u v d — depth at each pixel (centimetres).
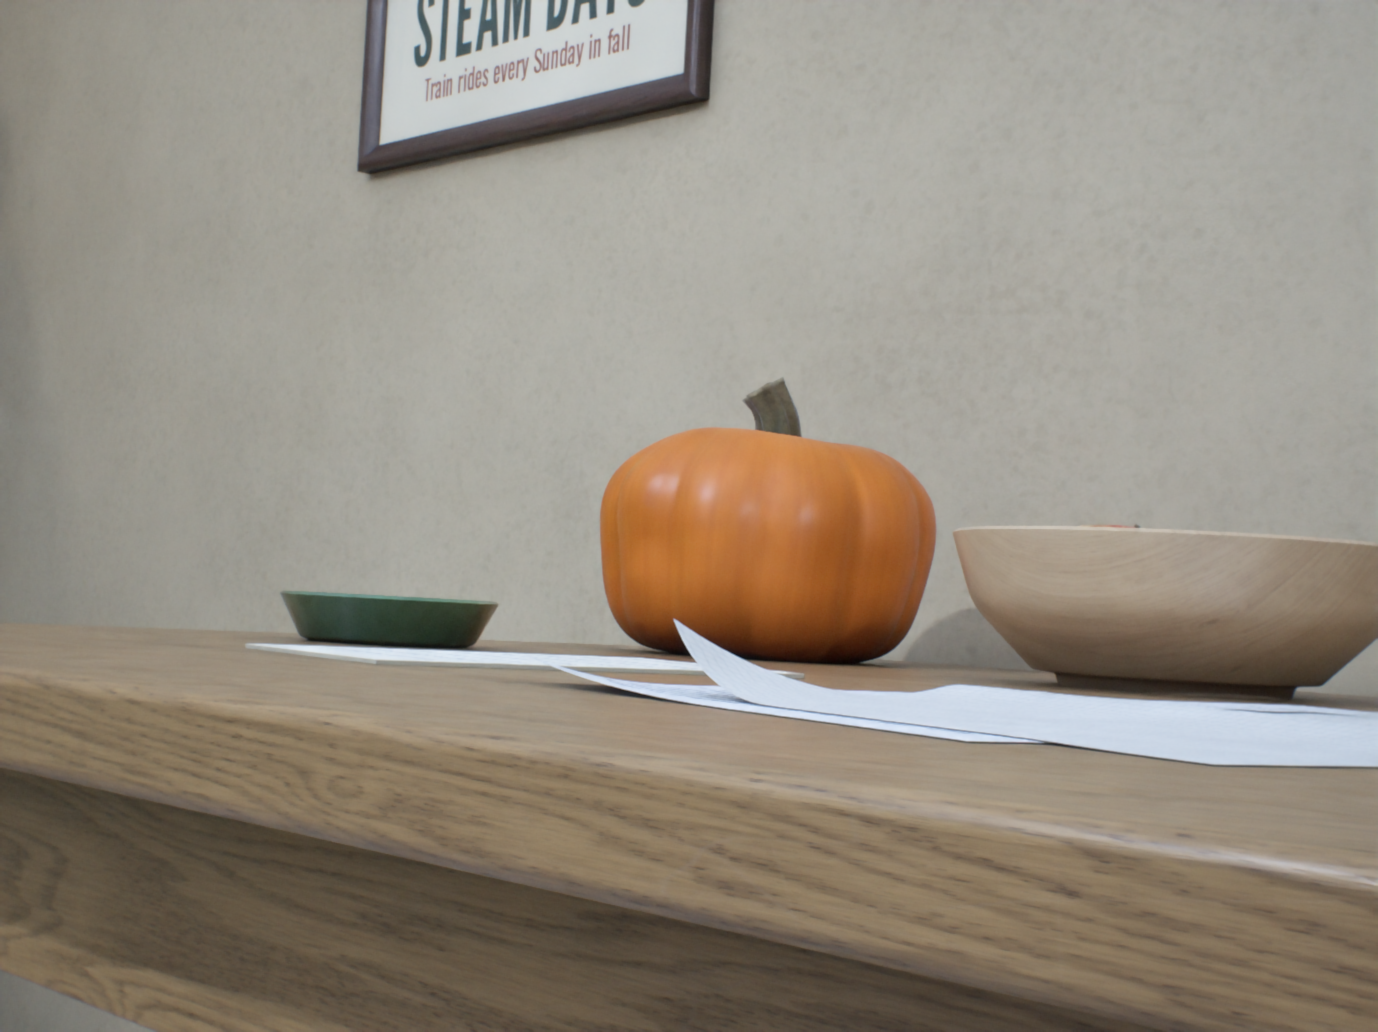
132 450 244.0
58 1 268.0
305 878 63.1
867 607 123.8
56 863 75.8
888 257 154.5
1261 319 130.0
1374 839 32.1
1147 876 32.5
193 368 234.2
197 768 55.2
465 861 46.1
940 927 35.5
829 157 159.9
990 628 144.6
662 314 173.5
